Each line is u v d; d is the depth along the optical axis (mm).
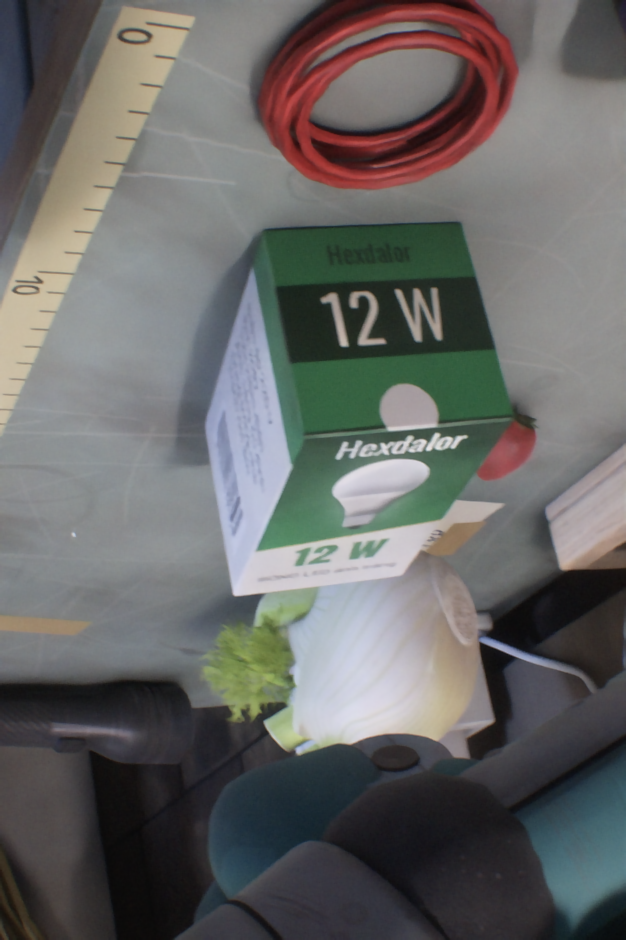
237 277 398
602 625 697
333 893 117
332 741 602
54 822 1526
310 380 360
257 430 402
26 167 336
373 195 374
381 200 377
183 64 308
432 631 572
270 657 618
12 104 400
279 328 367
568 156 374
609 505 591
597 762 132
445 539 647
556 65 335
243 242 382
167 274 389
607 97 352
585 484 607
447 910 118
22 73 392
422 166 339
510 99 324
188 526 567
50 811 1529
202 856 1259
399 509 414
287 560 435
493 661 827
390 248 384
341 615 585
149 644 704
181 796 1310
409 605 575
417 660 568
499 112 329
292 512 398
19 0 403
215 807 179
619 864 129
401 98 336
